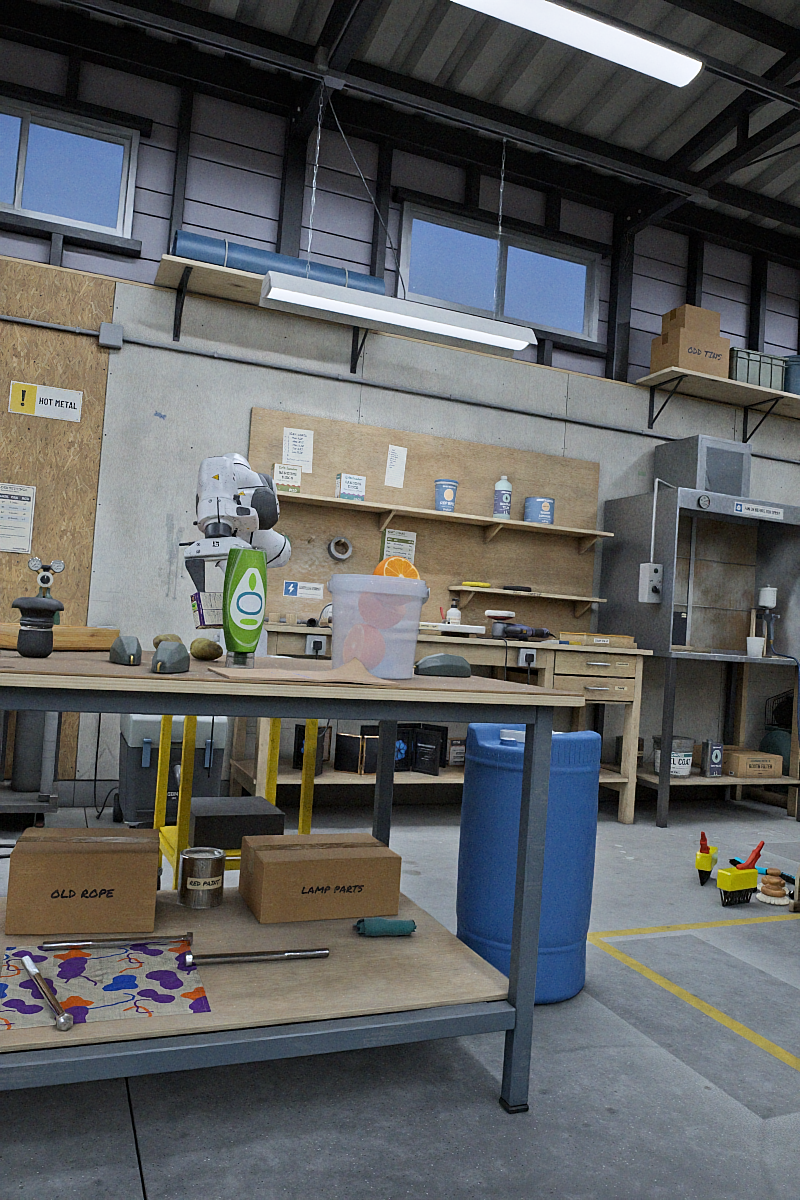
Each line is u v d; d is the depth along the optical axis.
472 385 4.587
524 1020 1.608
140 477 3.940
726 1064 1.842
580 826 2.118
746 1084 1.760
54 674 1.268
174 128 4.116
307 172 4.352
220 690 1.359
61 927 1.777
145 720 3.298
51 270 3.800
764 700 5.342
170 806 3.339
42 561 3.781
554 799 2.089
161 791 2.713
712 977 2.336
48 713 3.319
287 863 1.950
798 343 5.595
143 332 3.948
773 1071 1.822
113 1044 1.362
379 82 4.139
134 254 3.997
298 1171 1.384
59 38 3.813
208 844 2.481
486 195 4.740
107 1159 1.377
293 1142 1.462
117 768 3.894
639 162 4.719
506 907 2.088
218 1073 1.671
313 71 3.638
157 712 1.361
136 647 1.551
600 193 4.906
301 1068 1.713
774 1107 1.674
